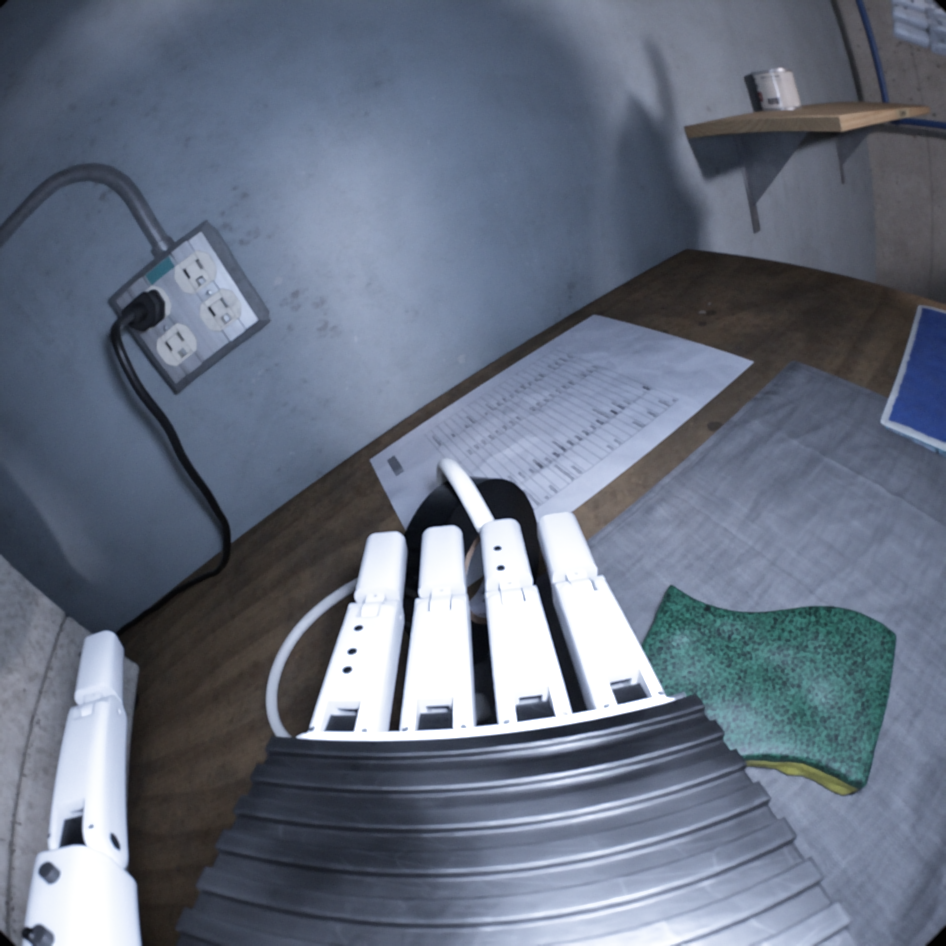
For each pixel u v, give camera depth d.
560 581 0.124
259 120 0.268
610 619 0.097
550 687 0.080
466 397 0.430
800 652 0.121
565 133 0.382
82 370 0.292
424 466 0.370
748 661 0.131
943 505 0.135
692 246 0.523
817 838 0.082
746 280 0.380
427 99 0.316
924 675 0.097
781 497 0.198
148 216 0.261
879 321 0.247
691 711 0.055
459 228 0.395
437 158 0.351
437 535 0.140
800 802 0.097
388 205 0.357
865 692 0.096
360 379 0.426
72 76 0.154
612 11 0.311
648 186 0.452
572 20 0.308
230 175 0.283
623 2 0.306
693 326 0.357
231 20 0.200
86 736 0.059
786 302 0.322
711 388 0.287
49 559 0.336
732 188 0.505
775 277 0.362
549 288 0.467
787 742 0.101
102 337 0.291
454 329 0.444
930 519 0.137
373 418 0.451
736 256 0.432
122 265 0.273
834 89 0.486
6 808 0.093
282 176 0.304
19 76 0.118
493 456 0.339
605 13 0.311
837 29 0.402
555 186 0.410
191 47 0.200
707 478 0.233
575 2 0.295
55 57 0.131
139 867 0.155
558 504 0.273
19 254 0.211
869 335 0.243
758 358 0.287
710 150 0.459
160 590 0.421
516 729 0.063
